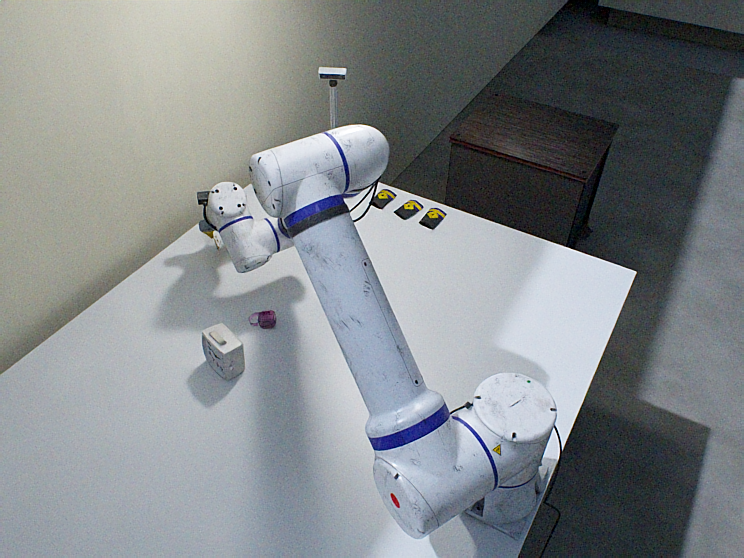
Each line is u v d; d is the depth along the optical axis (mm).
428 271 1888
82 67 1539
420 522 1058
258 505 1332
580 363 1633
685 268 3059
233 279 1849
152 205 1925
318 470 1395
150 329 1698
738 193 3543
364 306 1097
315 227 1094
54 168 1569
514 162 2622
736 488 2196
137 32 1648
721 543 2049
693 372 2580
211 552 1256
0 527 1285
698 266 3072
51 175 1568
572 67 4745
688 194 3527
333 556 1254
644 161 3776
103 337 1674
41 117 1488
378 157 1166
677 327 2766
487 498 1269
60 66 1485
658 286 2961
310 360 1627
